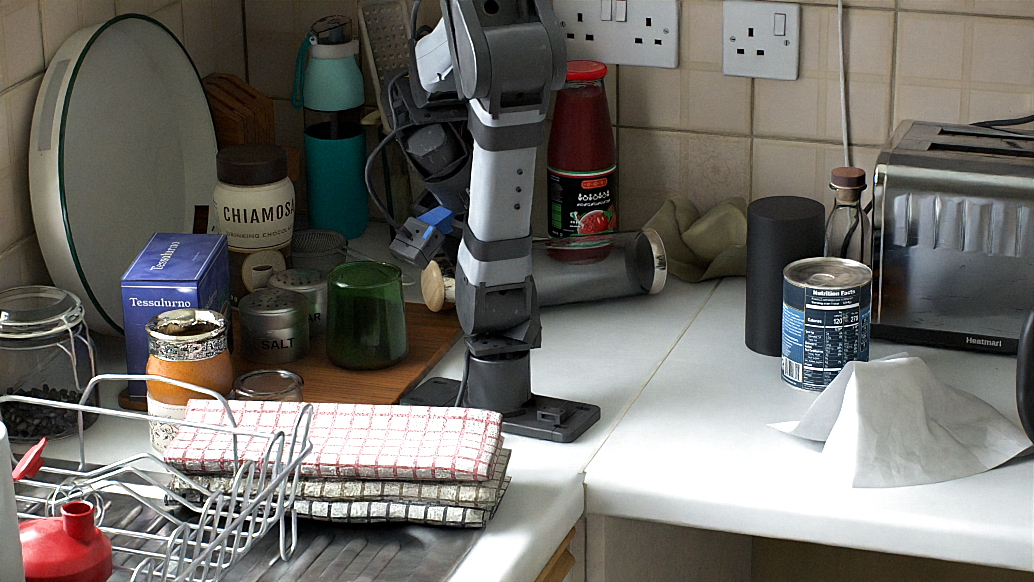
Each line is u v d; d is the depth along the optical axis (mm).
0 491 1827
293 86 2817
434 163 2466
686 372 2470
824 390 2235
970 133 2558
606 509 2242
